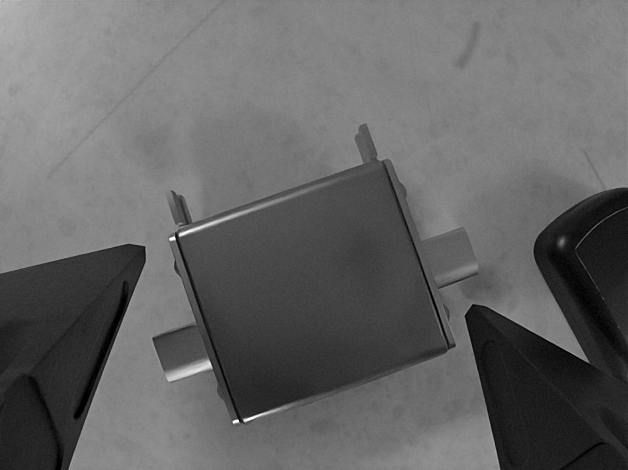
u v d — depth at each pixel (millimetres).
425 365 113
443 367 113
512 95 117
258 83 115
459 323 114
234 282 84
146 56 115
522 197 116
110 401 110
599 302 99
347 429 111
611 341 99
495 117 117
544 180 116
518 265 115
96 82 114
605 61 119
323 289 84
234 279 84
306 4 117
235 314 83
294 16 117
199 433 110
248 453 110
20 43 115
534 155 116
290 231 84
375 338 84
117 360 111
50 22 115
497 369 93
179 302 112
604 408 70
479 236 115
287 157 115
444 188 115
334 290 84
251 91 115
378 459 111
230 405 83
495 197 116
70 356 60
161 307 112
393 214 85
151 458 110
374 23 117
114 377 111
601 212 102
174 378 96
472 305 108
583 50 119
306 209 85
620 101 118
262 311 83
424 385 113
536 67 118
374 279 84
